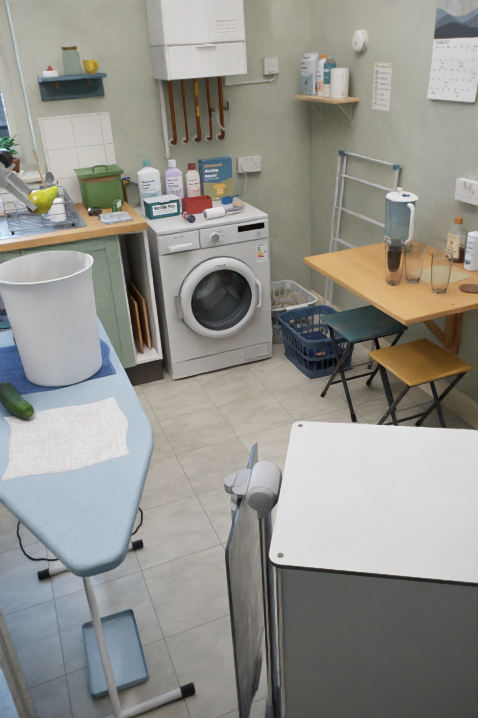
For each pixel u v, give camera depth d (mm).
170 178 3350
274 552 1051
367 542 1060
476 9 2317
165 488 2577
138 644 1909
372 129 3110
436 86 2597
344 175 3414
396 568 1005
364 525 1097
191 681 1792
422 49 2641
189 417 3054
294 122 3646
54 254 1660
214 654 1867
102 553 1065
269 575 1305
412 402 3066
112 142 3305
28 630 1981
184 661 1851
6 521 2448
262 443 2825
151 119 3339
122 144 3336
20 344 1562
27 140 3313
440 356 2531
